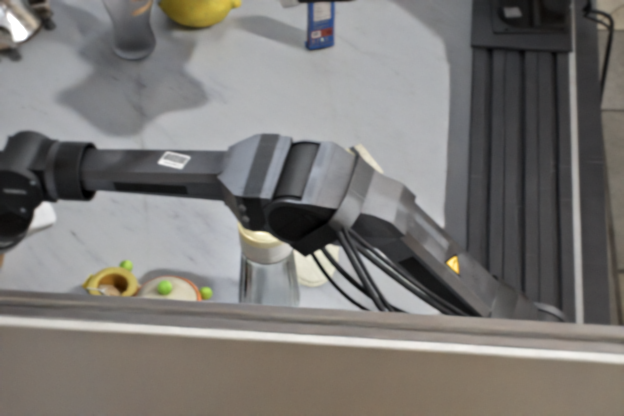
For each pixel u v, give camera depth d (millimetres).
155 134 2020
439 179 1967
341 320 897
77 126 2030
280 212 1445
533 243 1844
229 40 2136
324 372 904
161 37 2140
